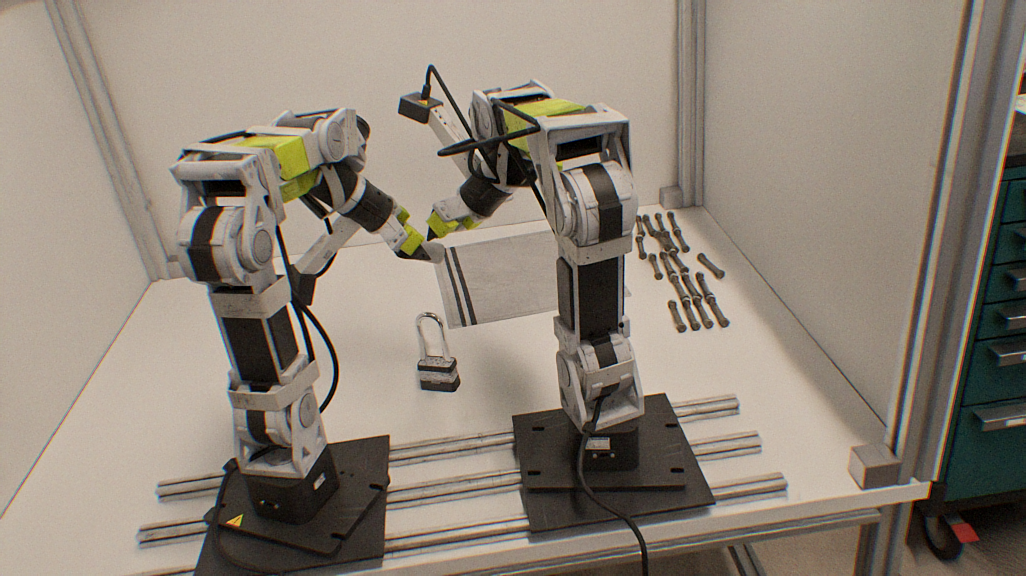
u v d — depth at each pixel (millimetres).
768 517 889
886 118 875
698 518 878
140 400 1197
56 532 963
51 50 1296
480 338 1252
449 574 890
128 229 1489
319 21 1395
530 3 1420
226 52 1403
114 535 948
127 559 912
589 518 858
